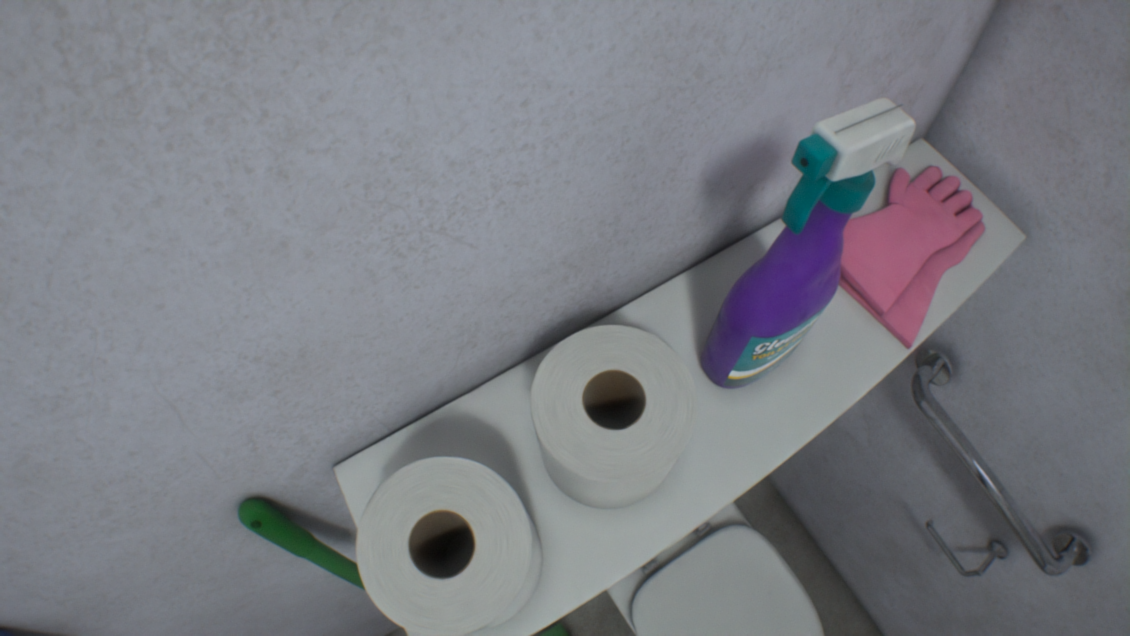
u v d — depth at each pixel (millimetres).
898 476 1043
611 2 232
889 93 481
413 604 280
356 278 281
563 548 389
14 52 102
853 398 448
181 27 136
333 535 550
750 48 313
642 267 469
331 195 230
